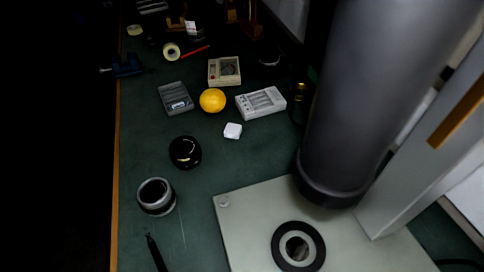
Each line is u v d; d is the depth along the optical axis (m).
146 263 0.425
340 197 0.192
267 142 0.587
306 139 0.187
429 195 0.290
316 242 0.398
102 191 1.512
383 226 0.363
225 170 0.541
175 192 0.511
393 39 0.100
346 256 0.393
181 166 0.523
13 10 1.658
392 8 0.093
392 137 0.147
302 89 0.709
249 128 0.619
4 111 2.035
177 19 0.948
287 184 0.481
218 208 0.454
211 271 0.413
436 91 0.416
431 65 0.107
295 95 0.666
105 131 1.840
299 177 0.210
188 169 0.534
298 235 0.417
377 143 0.147
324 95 0.144
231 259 0.397
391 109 0.126
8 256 1.285
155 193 0.455
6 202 1.490
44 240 1.331
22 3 1.747
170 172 0.544
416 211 0.335
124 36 0.960
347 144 0.152
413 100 0.124
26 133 1.860
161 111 0.673
